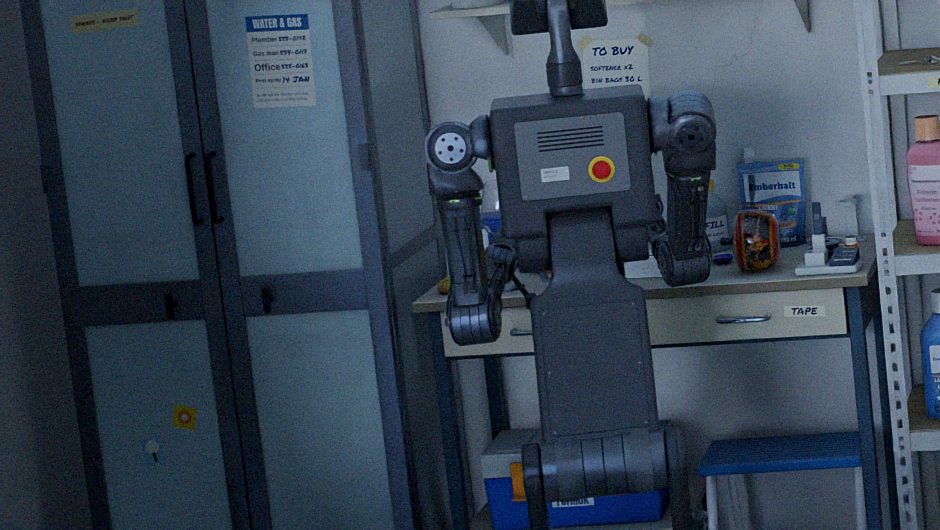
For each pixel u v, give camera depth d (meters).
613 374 4.655
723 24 5.688
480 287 4.761
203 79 5.397
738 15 5.680
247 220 5.445
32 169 5.945
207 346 5.504
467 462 5.914
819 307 5.320
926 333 5.414
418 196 5.697
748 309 5.340
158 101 5.426
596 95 4.736
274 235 5.444
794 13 5.664
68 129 5.461
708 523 5.514
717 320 5.318
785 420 5.821
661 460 4.599
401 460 5.484
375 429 5.488
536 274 5.593
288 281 5.448
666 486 4.629
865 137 5.691
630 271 5.456
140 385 5.538
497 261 5.016
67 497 6.071
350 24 5.338
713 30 5.693
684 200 4.865
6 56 5.907
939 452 5.789
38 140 5.932
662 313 5.364
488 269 4.988
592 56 5.735
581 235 4.730
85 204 5.485
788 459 5.461
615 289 4.710
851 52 5.663
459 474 5.499
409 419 5.520
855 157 5.701
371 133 5.397
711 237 5.641
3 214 5.973
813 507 5.847
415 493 5.527
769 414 5.824
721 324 5.352
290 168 5.414
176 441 5.549
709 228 5.638
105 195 5.476
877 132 5.263
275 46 5.374
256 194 5.433
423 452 5.613
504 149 4.681
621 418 4.628
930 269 5.299
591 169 4.701
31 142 5.935
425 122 5.769
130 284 5.494
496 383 5.835
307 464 5.520
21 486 6.081
